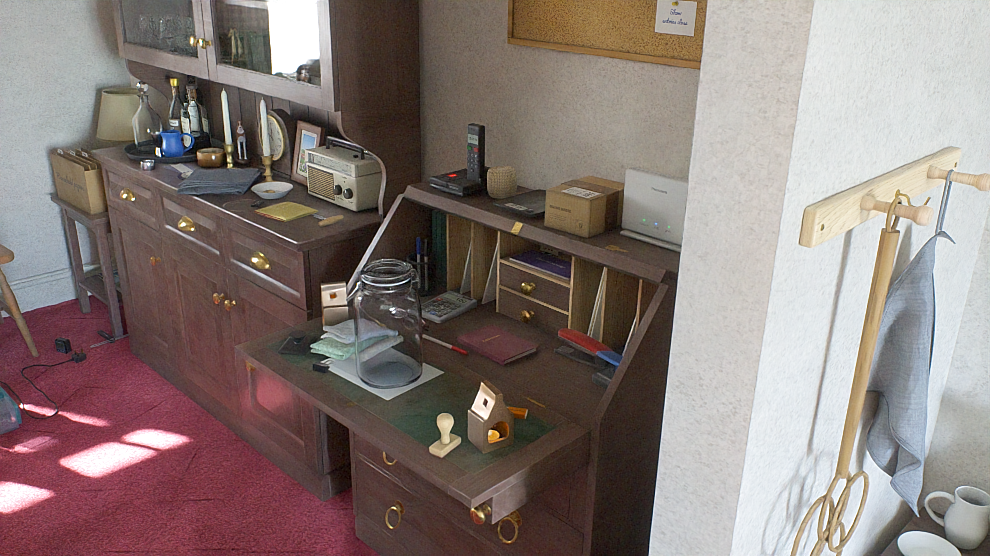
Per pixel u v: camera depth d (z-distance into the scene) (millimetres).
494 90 2298
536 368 1913
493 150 2359
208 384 3041
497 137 2335
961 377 1614
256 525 2534
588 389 1828
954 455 1662
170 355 3230
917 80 1092
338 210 2573
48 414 3088
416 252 2326
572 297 1990
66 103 3783
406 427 1675
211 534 2492
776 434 1088
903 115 1091
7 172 3692
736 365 1011
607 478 1735
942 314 1486
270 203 2626
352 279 2208
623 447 1746
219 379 2978
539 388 1829
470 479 1521
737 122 930
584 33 2024
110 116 3595
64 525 2518
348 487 2704
